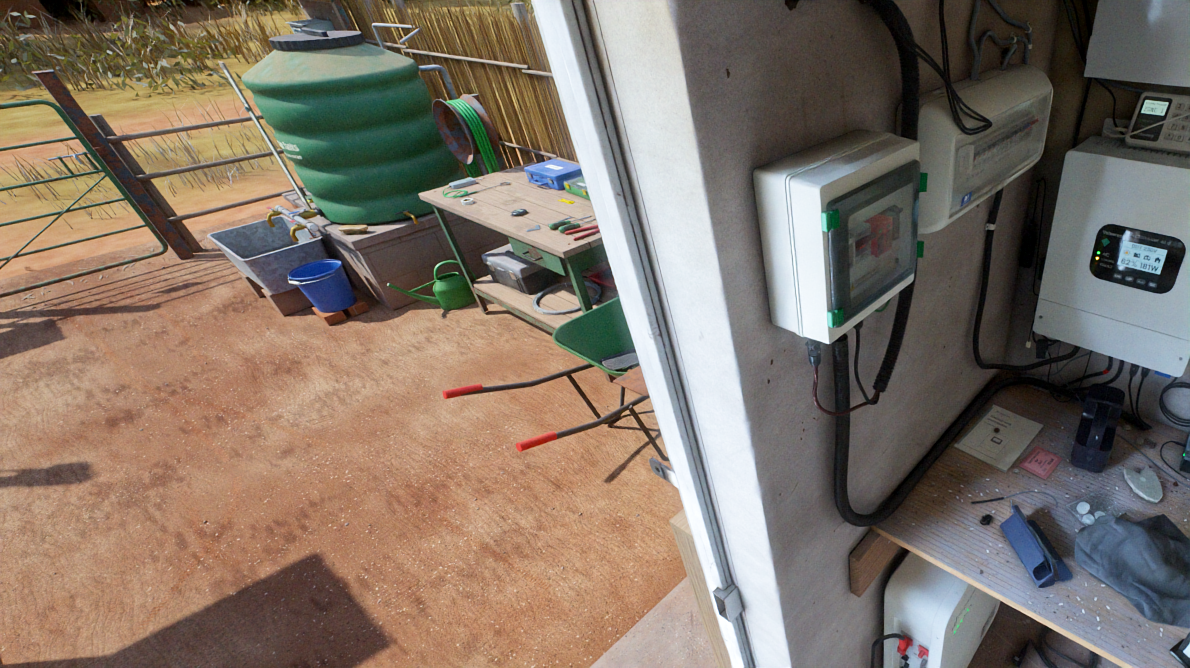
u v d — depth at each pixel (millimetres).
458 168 4100
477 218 3040
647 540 2367
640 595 2168
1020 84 993
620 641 2025
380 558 2306
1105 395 1443
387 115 3513
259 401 3107
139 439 2874
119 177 4125
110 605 2153
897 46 747
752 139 641
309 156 3458
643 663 1963
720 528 1052
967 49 960
